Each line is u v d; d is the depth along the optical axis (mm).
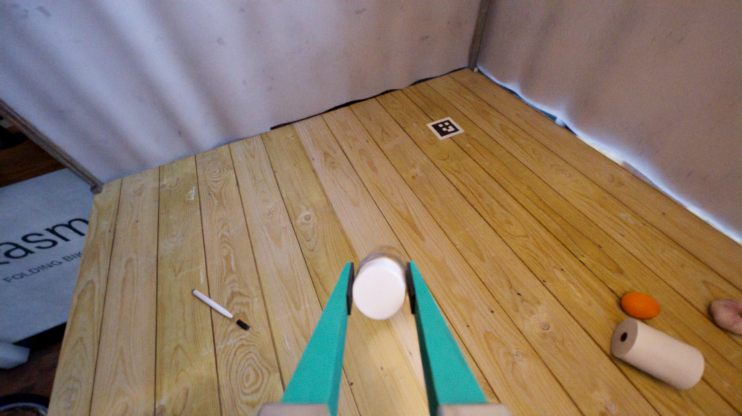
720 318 478
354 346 508
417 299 150
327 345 123
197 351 519
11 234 1008
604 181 704
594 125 768
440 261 599
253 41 739
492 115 897
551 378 460
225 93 789
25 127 637
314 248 638
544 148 790
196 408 465
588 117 772
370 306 165
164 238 681
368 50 884
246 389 477
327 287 579
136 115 740
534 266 579
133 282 614
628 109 689
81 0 561
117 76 669
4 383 1335
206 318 556
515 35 880
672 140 634
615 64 671
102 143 753
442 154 801
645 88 644
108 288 609
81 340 545
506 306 534
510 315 524
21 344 1382
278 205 723
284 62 801
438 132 861
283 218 696
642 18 598
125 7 595
